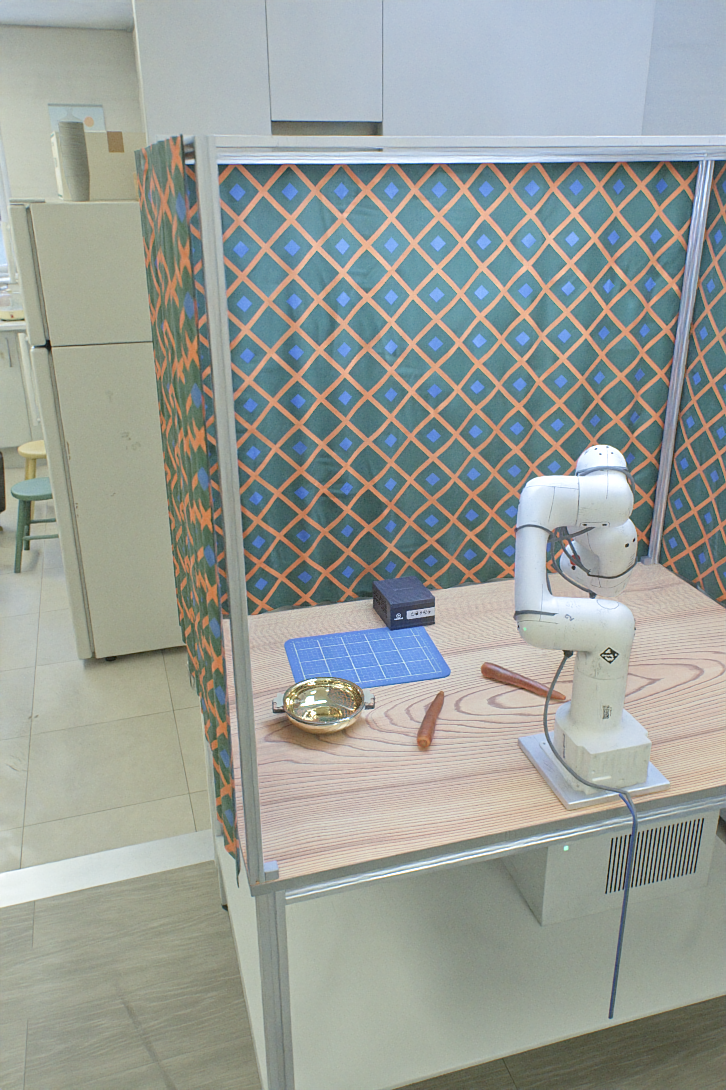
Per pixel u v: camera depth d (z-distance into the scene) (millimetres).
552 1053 1815
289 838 1291
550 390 1963
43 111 5108
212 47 1599
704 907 1867
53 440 2892
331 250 1712
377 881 1282
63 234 2682
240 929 1818
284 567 1947
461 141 1396
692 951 1763
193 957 2039
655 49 1889
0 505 4420
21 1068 1796
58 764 2705
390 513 1952
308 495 1882
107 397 2893
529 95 1796
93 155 2812
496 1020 1622
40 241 2670
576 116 1840
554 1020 1622
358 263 1742
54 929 2119
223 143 1301
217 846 2060
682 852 1858
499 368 1906
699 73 1937
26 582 3910
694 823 1834
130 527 3076
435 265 1784
